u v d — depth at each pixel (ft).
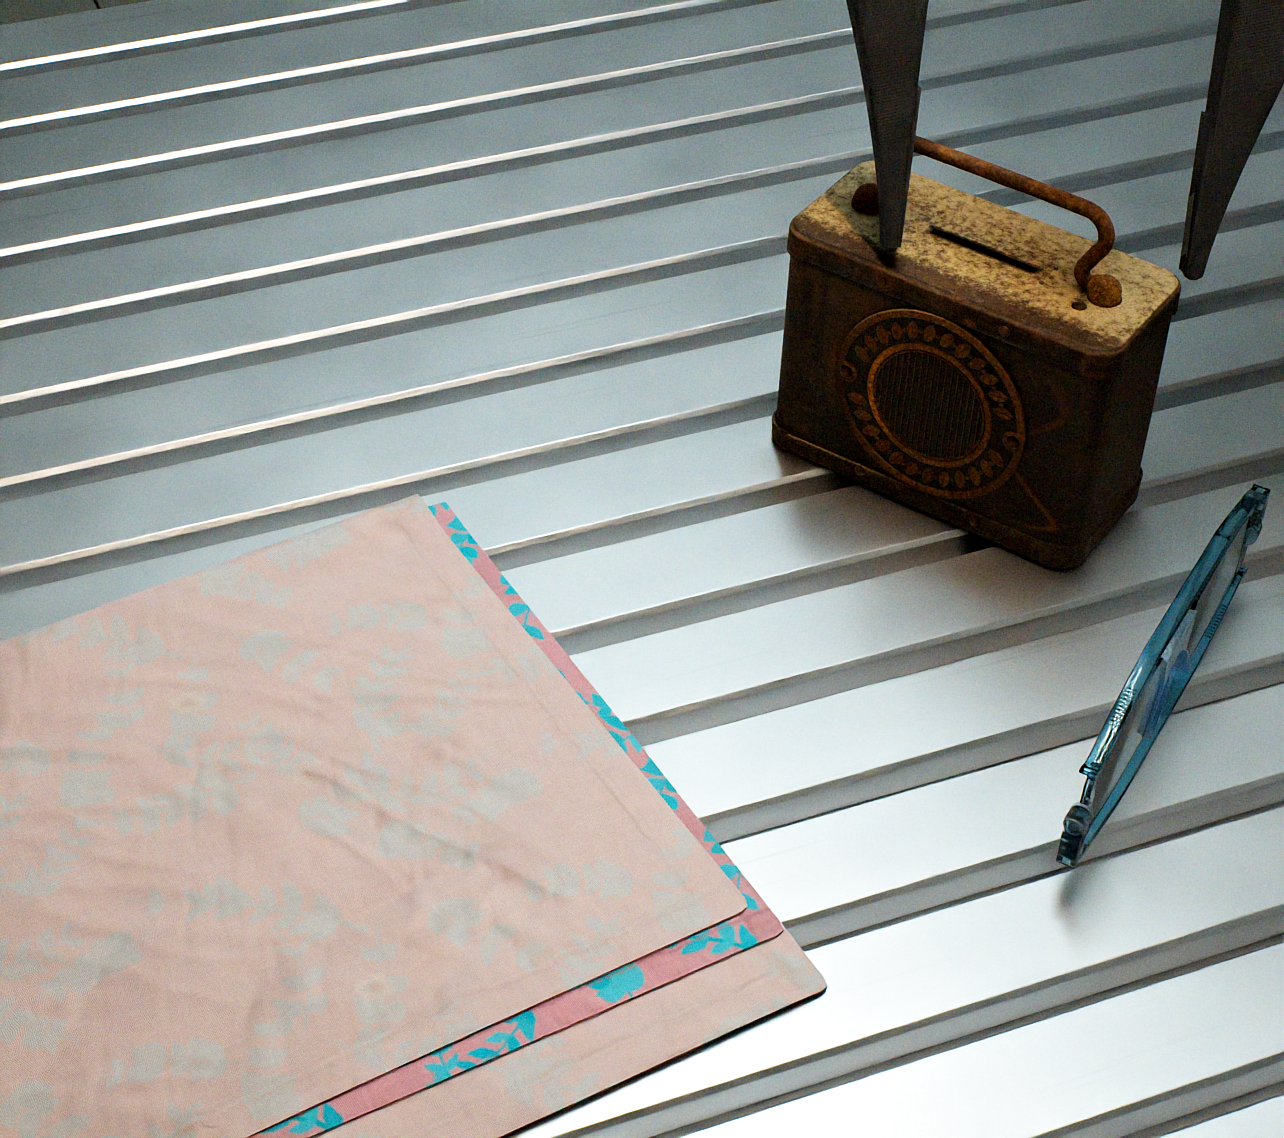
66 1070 1.938
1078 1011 2.029
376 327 2.715
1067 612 2.403
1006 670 2.327
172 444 2.544
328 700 2.251
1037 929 2.092
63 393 2.612
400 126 3.043
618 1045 1.980
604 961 2.035
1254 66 2.286
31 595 2.365
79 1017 1.977
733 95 3.085
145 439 2.546
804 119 3.047
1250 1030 2.019
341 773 2.184
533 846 2.126
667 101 3.069
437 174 2.945
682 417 2.605
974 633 2.370
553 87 3.094
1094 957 2.071
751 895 2.099
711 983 2.030
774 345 2.698
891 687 2.306
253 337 2.681
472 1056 1.964
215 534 2.461
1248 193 2.952
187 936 2.041
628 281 2.809
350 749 2.206
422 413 2.591
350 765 2.191
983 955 2.070
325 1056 1.955
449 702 2.253
